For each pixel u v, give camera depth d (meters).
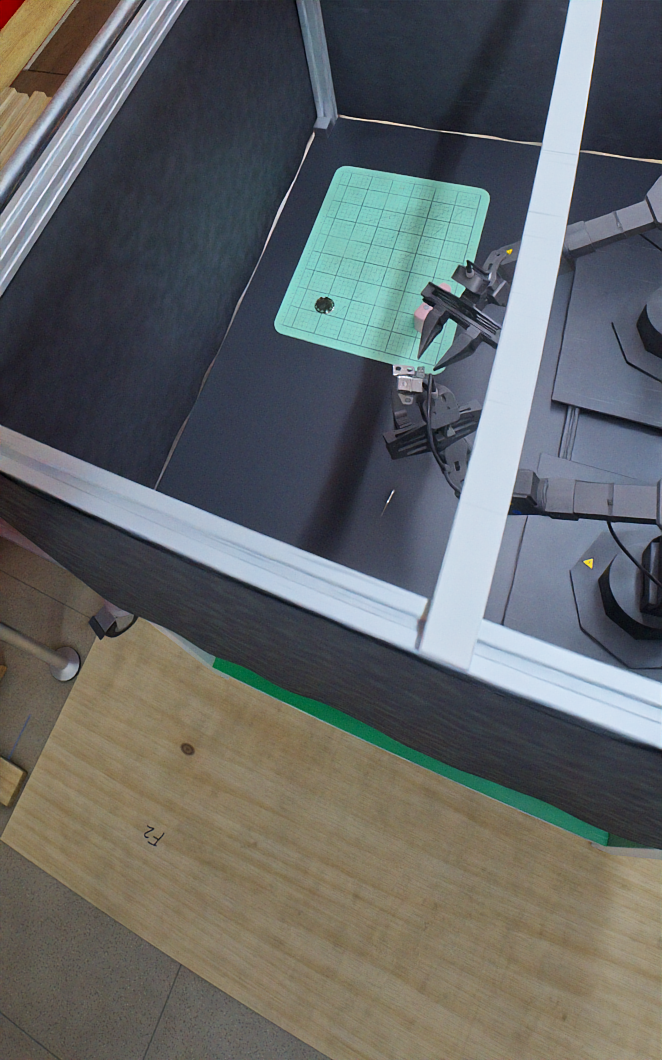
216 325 1.657
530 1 1.534
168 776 1.894
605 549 1.189
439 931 1.532
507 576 1.238
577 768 0.634
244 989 1.555
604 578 1.126
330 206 1.857
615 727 0.480
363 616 0.575
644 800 0.640
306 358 1.617
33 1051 1.568
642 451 1.299
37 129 1.462
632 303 1.446
